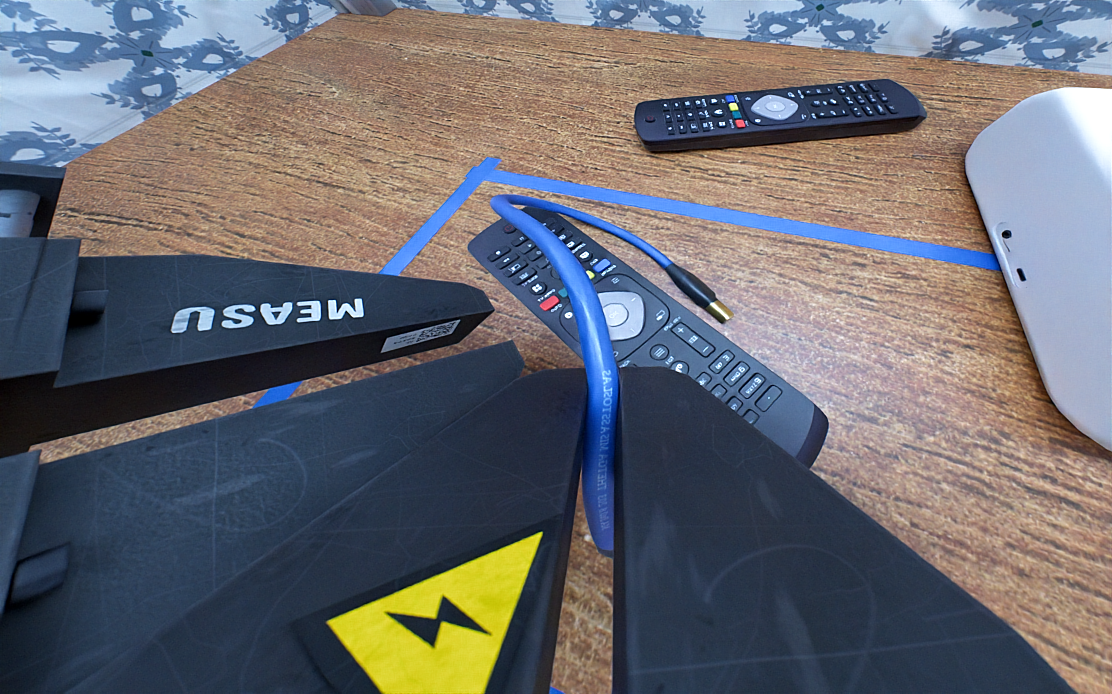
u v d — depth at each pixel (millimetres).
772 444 56
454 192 240
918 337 172
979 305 180
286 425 64
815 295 187
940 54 301
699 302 177
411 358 177
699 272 198
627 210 225
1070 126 159
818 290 189
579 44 344
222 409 167
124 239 229
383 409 75
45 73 255
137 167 268
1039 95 180
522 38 356
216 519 52
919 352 169
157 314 67
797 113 240
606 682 115
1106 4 240
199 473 54
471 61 335
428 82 317
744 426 61
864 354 169
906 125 245
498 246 189
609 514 74
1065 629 117
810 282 191
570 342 158
